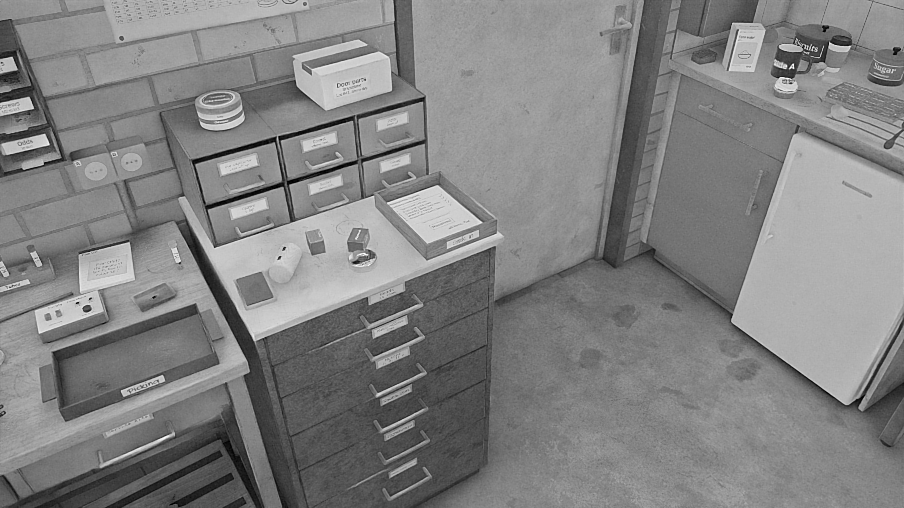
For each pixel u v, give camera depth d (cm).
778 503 193.9
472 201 148.3
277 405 137.2
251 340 128.8
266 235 145.1
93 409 114.2
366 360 144.7
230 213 139.1
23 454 108.2
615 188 261.8
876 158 180.9
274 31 152.4
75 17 130.1
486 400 178.8
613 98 238.5
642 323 253.3
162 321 129.7
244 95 150.9
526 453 208.1
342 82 143.1
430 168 209.8
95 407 114.2
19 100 116.5
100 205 151.8
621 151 251.8
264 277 132.4
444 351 157.2
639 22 222.5
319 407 143.9
